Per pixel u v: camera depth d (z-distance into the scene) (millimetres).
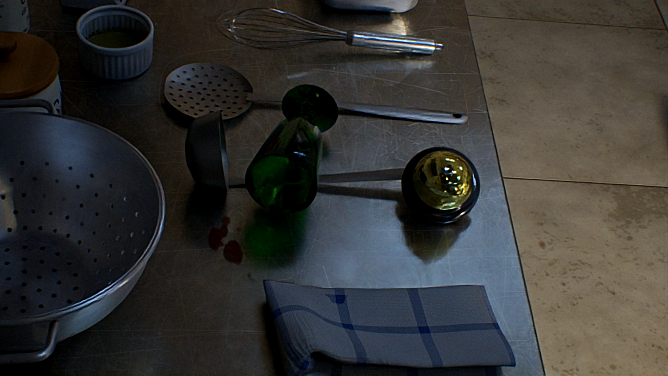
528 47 2961
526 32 3012
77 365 984
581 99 2818
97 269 1040
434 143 1261
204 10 1401
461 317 1061
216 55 1336
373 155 1235
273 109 1274
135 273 915
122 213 1047
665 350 2235
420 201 1155
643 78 2916
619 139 2717
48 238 1066
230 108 1262
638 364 2201
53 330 874
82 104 1243
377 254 1124
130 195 1040
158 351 1005
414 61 1372
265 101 1283
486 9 3072
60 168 1069
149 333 1019
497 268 1129
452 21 1445
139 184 1025
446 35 1421
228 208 1148
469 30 1435
